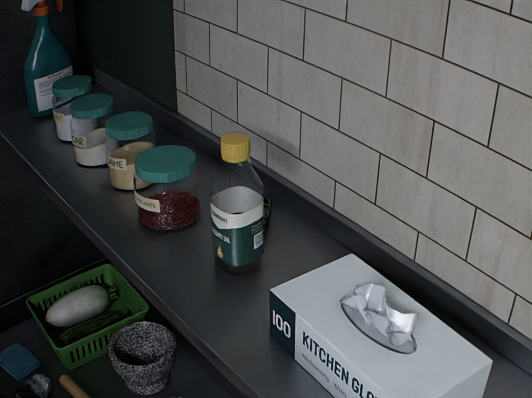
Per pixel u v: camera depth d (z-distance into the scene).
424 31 0.709
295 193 0.999
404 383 0.680
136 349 1.506
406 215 0.864
